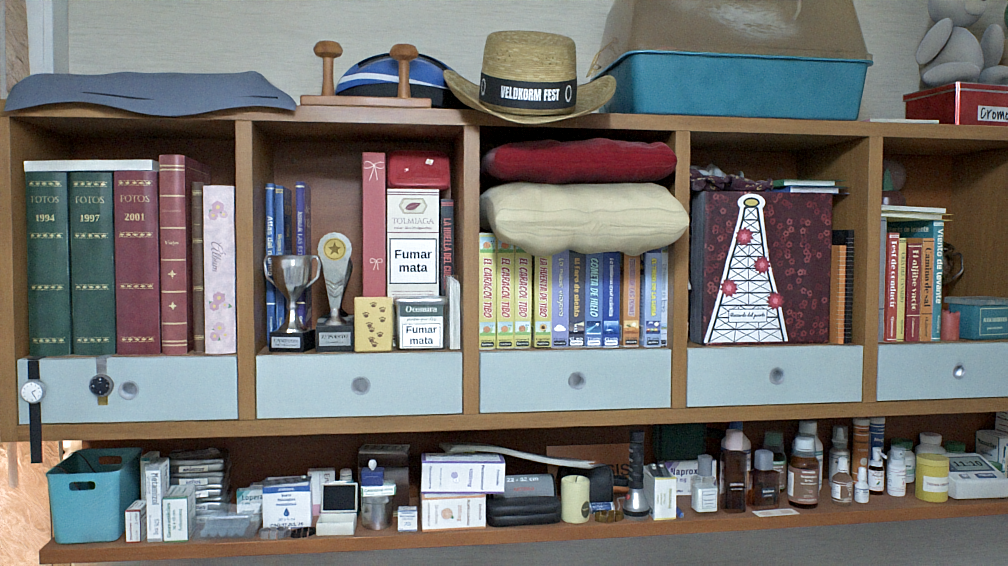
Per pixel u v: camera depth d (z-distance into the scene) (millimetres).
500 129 1413
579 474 1573
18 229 1291
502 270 1420
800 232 1495
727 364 1455
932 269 1553
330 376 1353
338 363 1354
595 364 1419
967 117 1525
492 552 1683
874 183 1478
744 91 1419
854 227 1523
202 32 1550
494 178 1441
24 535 1453
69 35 1515
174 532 1377
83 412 1298
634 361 1429
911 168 1774
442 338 1410
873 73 1757
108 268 1328
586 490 1486
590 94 1453
